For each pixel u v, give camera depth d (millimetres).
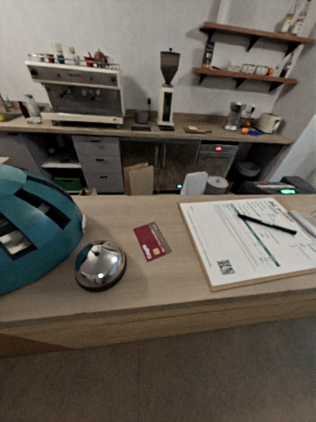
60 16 1364
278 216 394
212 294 246
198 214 375
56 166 1763
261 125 1936
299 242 336
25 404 835
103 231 319
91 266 218
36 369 930
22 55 1501
